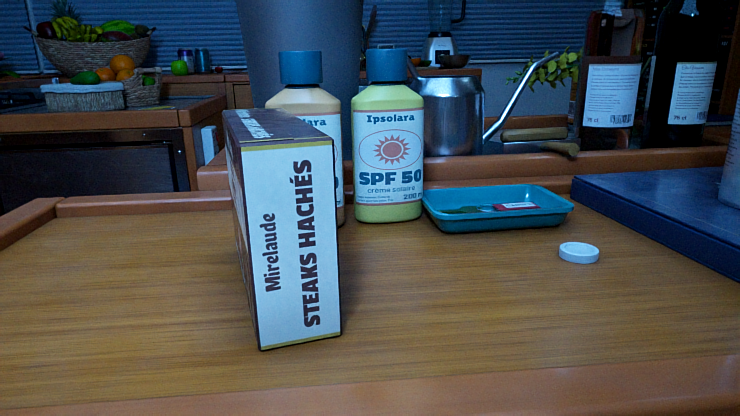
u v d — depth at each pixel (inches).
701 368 9.36
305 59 16.92
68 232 19.25
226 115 14.29
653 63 26.61
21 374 10.61
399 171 18.79
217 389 9.99
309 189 10.45
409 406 8.53
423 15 97.39
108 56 79.63
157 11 92.55
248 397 8.84
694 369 9.34
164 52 95.17
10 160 57.29
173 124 57.89
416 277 14.76
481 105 25.00
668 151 24.52
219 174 22.64
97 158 58.11
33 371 10.70
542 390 8.85
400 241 17.60
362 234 18.35
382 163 18.58
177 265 15.98
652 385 8.92
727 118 71.79
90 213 21.13
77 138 57.32
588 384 8.98
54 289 14.50
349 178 23.22
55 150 57.38
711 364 9.47
